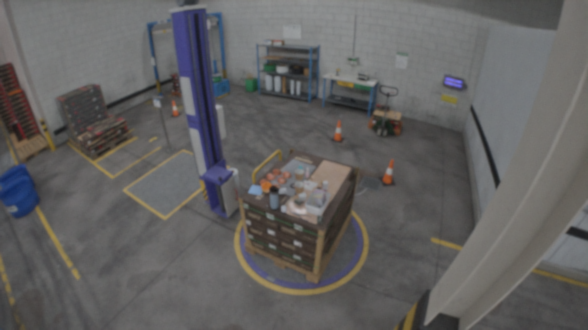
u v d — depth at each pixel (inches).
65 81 214.19
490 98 156.68
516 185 28.04
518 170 28.39
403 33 219.56
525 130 28.12
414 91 244.21
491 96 154.67
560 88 19.47
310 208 95.51
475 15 173.39
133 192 160.38
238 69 343.46
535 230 29.37
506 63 126.82
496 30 150.88
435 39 205.99
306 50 282.16
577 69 16.20
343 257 119.77
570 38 17.23
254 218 107.03
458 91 218.56
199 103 114.92
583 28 14.83
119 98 286.15
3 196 126.52
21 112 214.38
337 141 214.58
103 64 250.35
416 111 253.67
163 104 180.47
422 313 50.05
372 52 246.37
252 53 319.21
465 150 202.64
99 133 196.35
